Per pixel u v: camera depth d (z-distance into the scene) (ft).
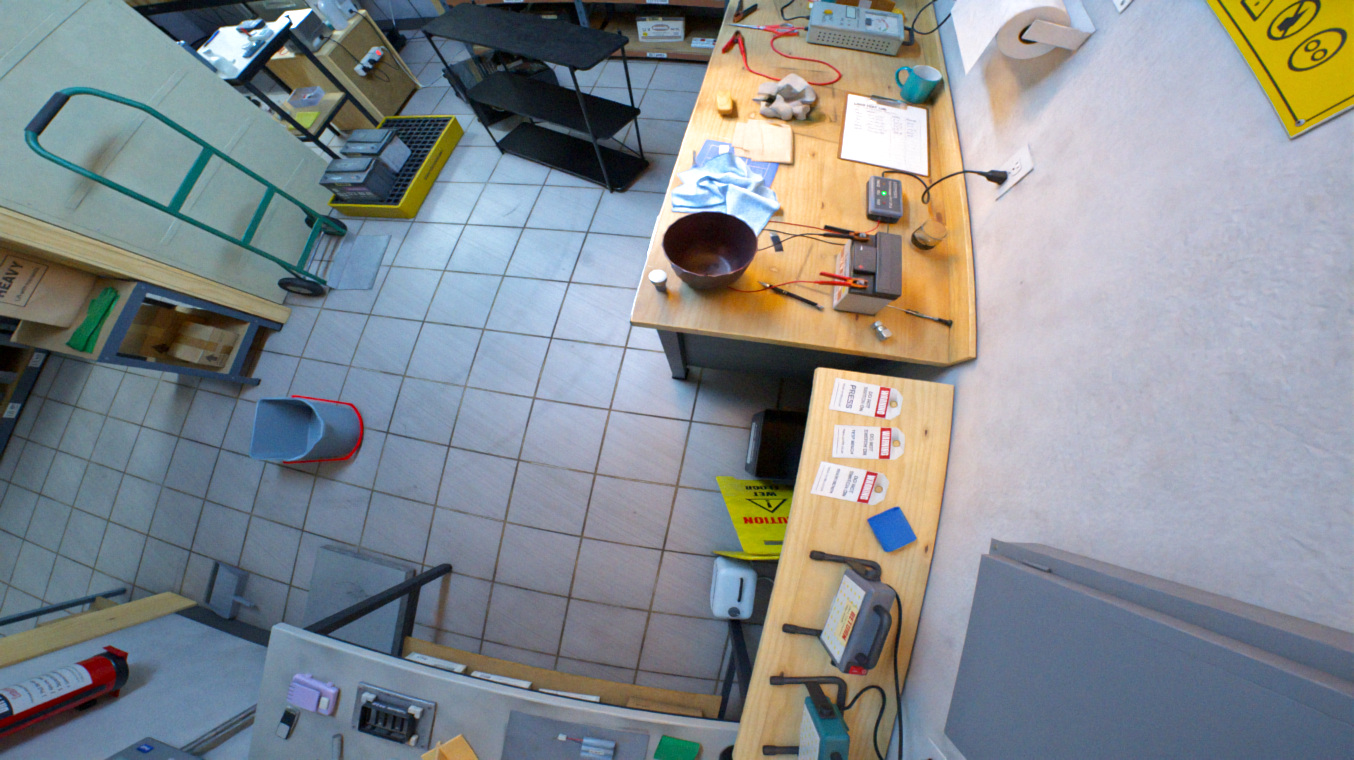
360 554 4.850
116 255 3.483
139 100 3.371
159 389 5.588
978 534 1.996
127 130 3.363
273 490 5.169
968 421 2.387
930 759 1.622
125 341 4.494
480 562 4.962
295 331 5.849
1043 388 1.806
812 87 3.341
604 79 7.215
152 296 6.083
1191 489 1.026
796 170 3.062
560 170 6.571
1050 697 0.963
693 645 4.680
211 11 7.190
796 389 5.577
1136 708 0.738
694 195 2.867
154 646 3.646
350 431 5.188
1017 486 1.820
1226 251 1.028
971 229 2.682
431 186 6.548
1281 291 0.871
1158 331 1.247
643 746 2.354
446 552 4.989
